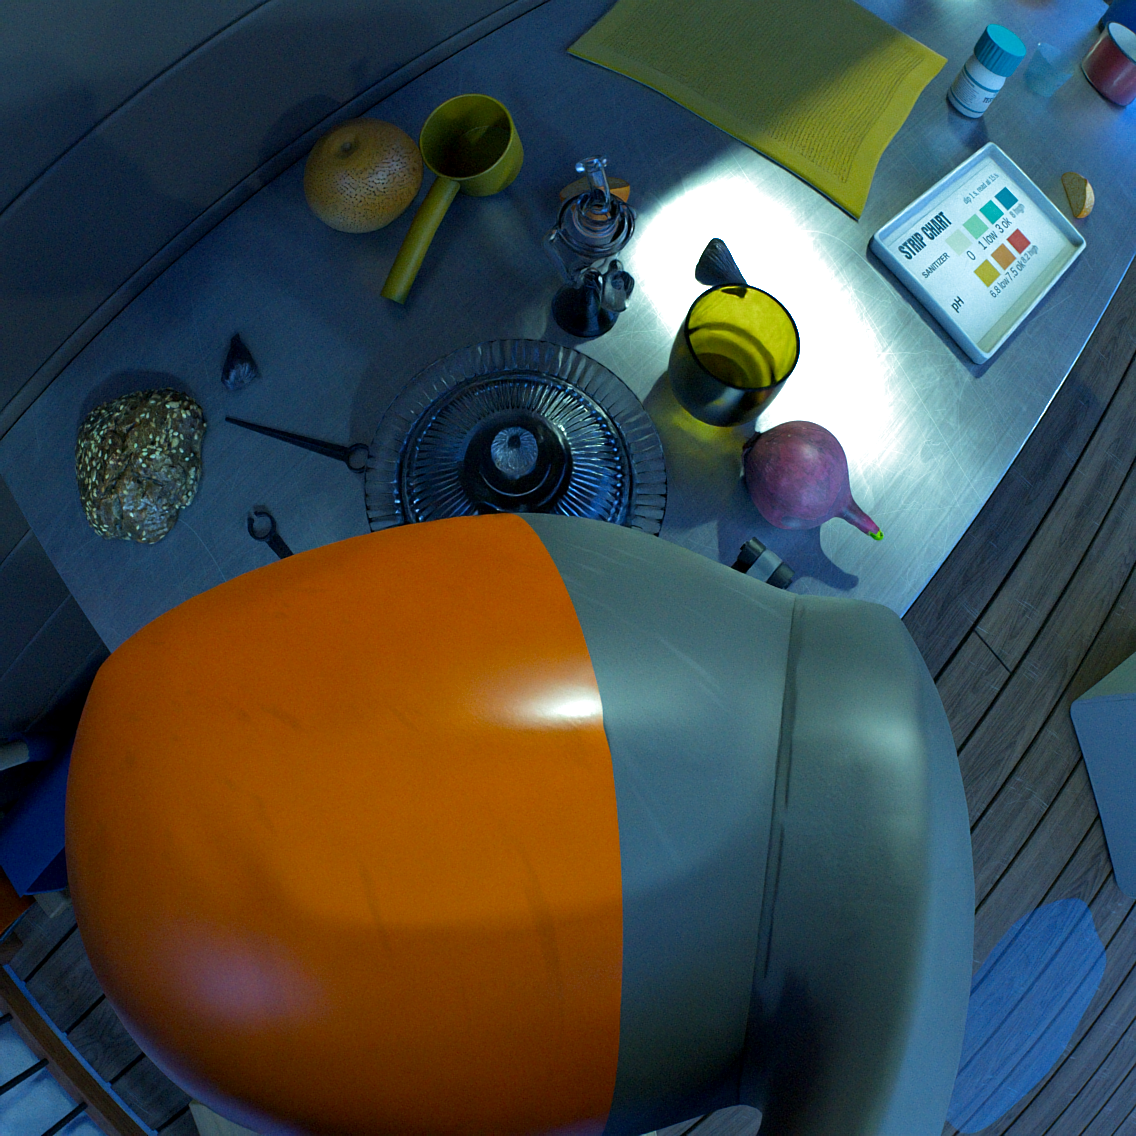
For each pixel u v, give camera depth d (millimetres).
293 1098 88
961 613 1465
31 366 503
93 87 365
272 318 552
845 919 92
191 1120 1154
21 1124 916
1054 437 1566
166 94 421
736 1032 96
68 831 99
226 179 539
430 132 538
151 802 91
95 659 934
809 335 572
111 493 481
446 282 564
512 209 581
